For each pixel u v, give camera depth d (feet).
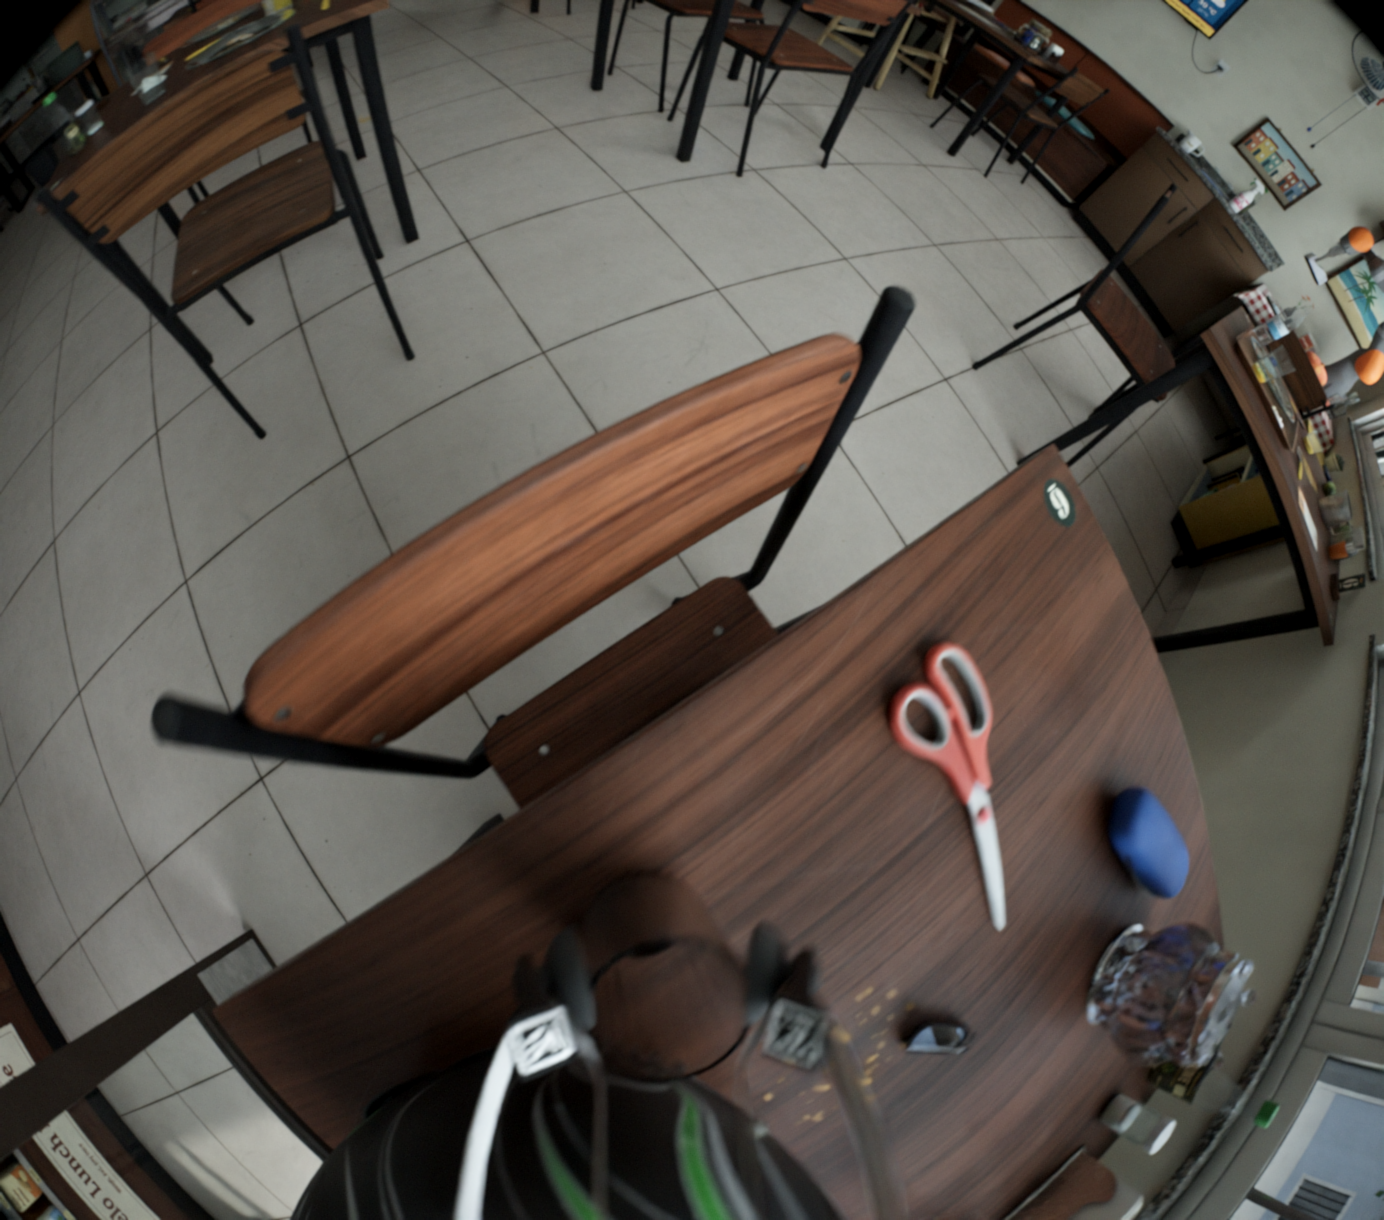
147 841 2.285
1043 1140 0.962
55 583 2.181
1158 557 4.907
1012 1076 0.959
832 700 0.964
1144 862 0.993
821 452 1.242
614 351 3.603
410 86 3.552
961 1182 0.886
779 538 1.710
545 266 3.579
